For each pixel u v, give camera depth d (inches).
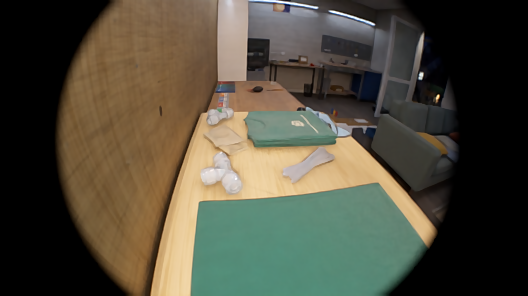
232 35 70.25
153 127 14.10
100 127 7.04
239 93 59.65
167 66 16.85
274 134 26.50
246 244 12.74
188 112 27.15
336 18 148.40
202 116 35.05
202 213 15.10
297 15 145.09
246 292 9.31
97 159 6.72
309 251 12.17
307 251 12.18
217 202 16.36
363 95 170.35
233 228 14.01
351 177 20.37
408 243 11.30
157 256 10.94
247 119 31.40
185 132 25.23
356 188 18.33
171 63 18.02
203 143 26.08
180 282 9.48
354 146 27.06
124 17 7.67
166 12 14.23
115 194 7.98
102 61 6.64
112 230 7.01
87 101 5.91
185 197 16.82
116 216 7.68
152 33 12.15
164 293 8.48
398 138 59.68
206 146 25.40
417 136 51.11
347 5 141.31
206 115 35.55
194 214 15.12
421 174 47.59
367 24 152.28
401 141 58.03
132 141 10.48
